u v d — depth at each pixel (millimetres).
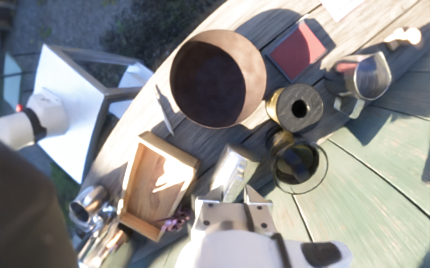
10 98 772
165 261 456
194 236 138
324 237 197
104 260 354
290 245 99
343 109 323
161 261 473
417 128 177
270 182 404
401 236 119
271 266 79
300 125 246
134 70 960
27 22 853
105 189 455
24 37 919
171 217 388
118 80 1128
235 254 83
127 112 360
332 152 311
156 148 334
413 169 152
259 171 397
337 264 83
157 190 429
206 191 430
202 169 405
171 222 374
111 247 392
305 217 248
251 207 176
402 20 218
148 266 506
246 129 359
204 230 137
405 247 109
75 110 452
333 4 236
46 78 406
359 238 158
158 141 355
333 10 241
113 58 734
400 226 127
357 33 254
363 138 267
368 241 147
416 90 216
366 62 232
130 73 901
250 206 178
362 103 228
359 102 228
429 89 188
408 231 116
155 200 444
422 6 186
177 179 410
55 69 394
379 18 230
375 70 222
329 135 349
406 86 245
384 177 184
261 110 341
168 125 358
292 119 243
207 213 162
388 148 207
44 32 922
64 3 832
